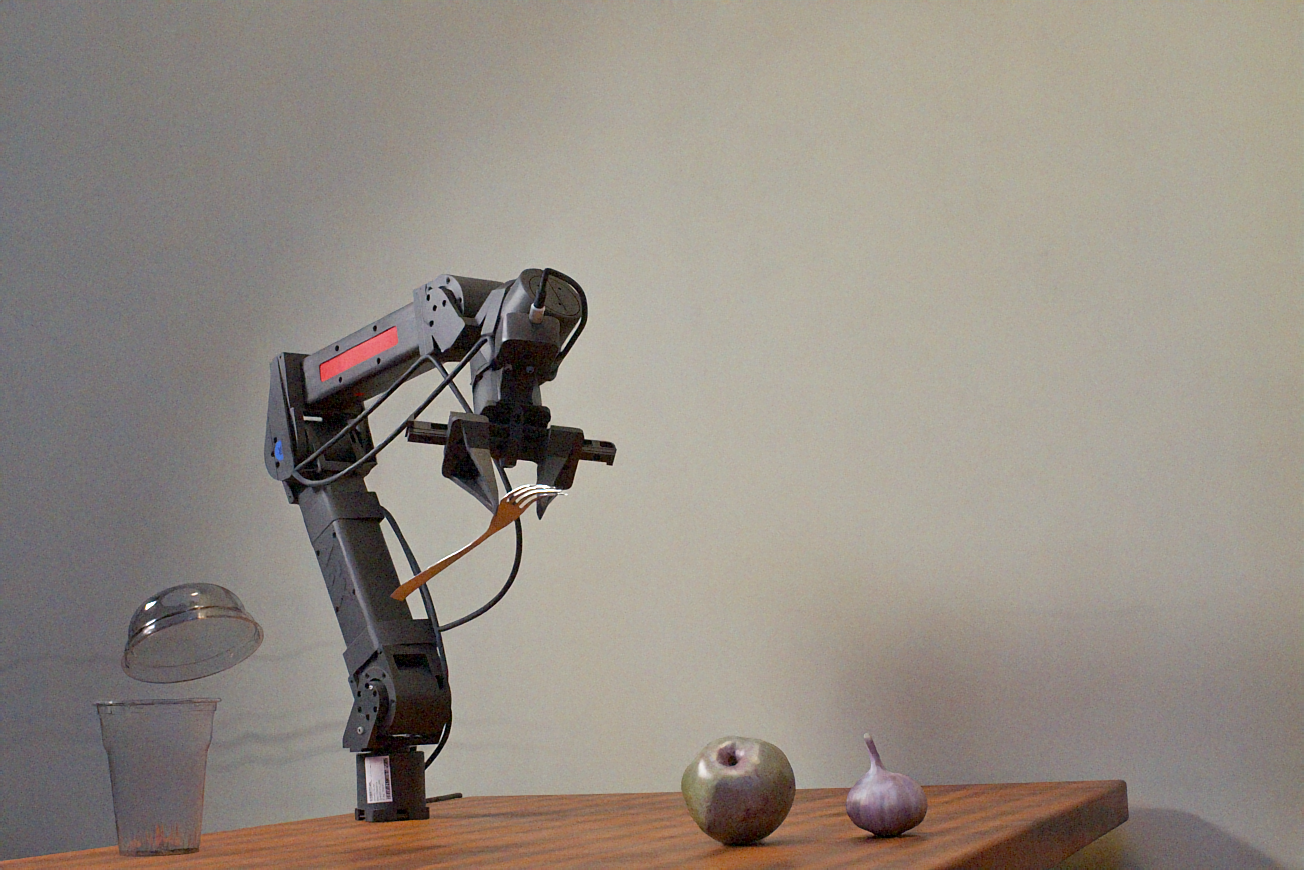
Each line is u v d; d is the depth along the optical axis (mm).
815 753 2111
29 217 2531
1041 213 2090
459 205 2323
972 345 2100
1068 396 2060
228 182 2434
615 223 2254
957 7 2144
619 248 2249
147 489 2427
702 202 2221
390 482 2315
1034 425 2069
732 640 2155
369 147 2372
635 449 2217
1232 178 2026
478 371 1714
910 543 2100
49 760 2435
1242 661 1973
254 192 2420
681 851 1324
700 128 2231
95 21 2529
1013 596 2058
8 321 2525
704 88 2234
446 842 1495
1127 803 1959
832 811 1679
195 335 2427
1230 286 2016
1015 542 2063
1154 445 2025
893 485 2113
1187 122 2047
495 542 2262
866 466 2125
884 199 2150
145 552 2419
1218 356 2012
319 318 2370
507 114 2314
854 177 2164
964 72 2134
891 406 2123
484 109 2325
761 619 2147
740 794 1335
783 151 2194
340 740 2303
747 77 2218
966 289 2109
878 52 2169
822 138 2181
